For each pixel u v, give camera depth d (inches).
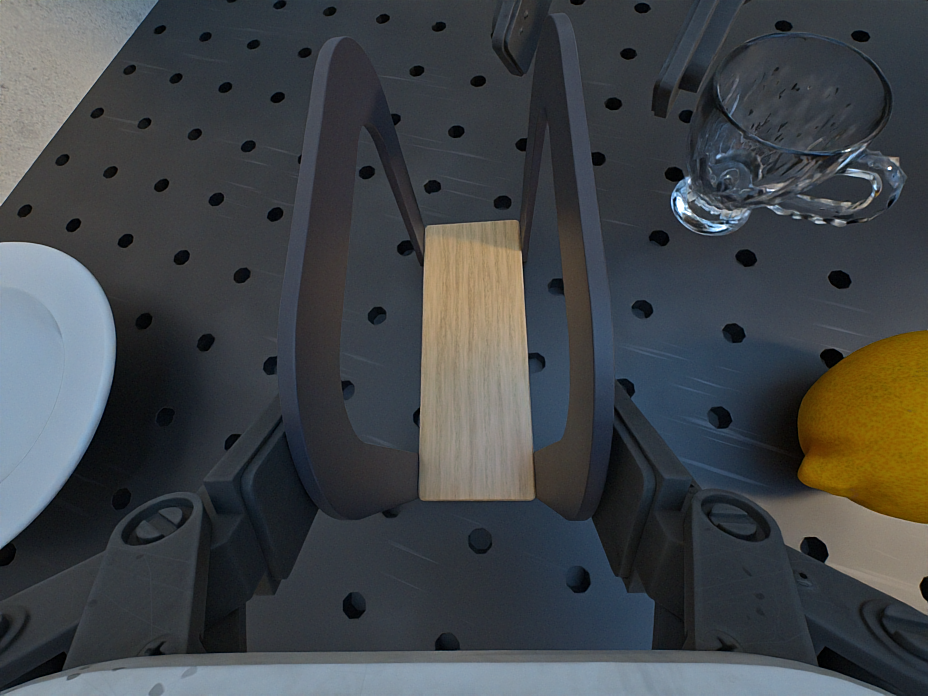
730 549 2.10
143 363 9.38
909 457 5.26
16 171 11.50
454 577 7.38
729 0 4.87
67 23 11.59
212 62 12.37
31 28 10.92
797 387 7.81
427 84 11.20
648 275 8.82
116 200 11.02
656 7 11.27
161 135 11.62
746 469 7.46
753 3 10.97
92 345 7.73
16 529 6.76
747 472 7.44
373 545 7.68
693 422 7.80
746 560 2.04
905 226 8.60
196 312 9.66
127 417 8.99
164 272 10.11
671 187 9.44
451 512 7.73
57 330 8.67
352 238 9.87
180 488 8.38
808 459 6.24
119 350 9.55
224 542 2.41
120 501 8.64
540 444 7.95
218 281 9.87
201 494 2.78
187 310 9.70
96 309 7.94
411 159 10.45
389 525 7.76
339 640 7.25
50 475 6.98
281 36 12.43
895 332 7.94
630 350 8.35
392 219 9.93
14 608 2.00
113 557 2.07
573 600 7.09
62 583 2.15
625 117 10.20
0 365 9.17
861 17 10.46
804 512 7.15
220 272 9.95
